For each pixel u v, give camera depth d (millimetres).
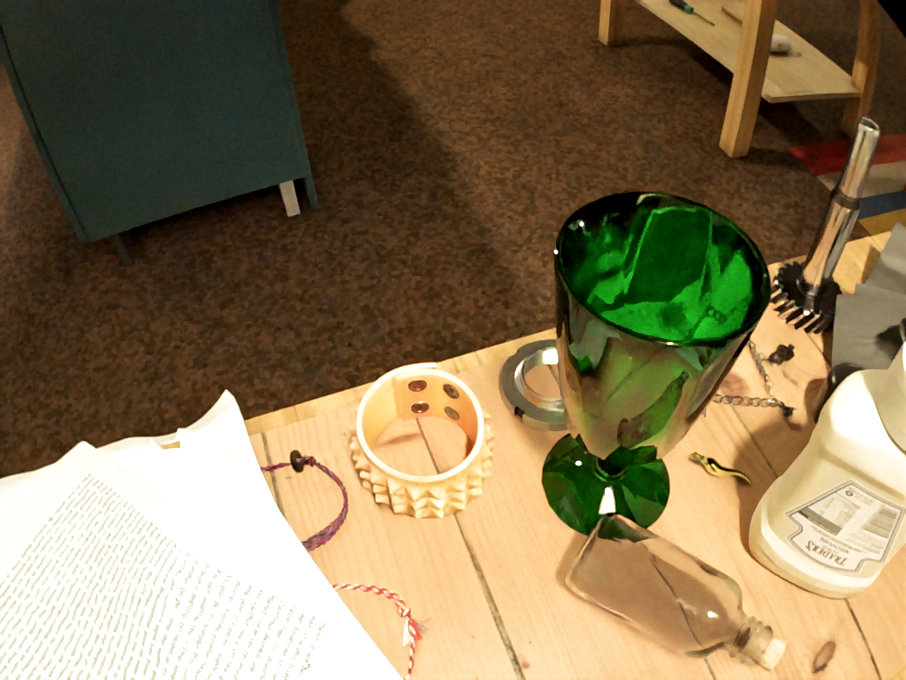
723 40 1778
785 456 341
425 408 367
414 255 1528
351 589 315
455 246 1537
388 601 313
